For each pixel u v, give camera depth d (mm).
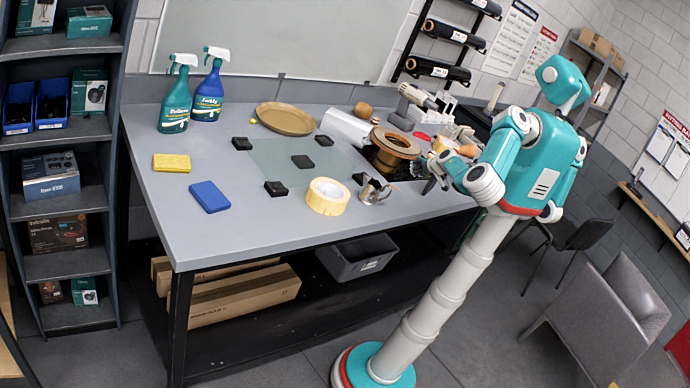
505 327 2407
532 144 1042
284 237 1051
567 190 1163
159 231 929
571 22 2771
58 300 1343
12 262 1222
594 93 2754
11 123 824
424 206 1434
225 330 1505
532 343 2348
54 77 1029
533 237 3574
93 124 994
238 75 1518
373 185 1341
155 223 951
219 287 1526
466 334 2251
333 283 1944
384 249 2138
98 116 1034
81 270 1208
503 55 2474
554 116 1040
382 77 1987
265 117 1548
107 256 1316
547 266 3230
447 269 1349
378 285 2039
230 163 1232
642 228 3159
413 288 2108
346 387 1592
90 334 1405
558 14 2575
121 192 1430
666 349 2699
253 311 1632
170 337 1088
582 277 1966
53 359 1203
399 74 2012
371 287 2010
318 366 1765
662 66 2831
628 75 3204
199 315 1414
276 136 1470
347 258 2094
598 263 3583
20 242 1093
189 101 1221
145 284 1519
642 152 3137
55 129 907
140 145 1135
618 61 2981
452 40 1938
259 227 1048
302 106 1769
